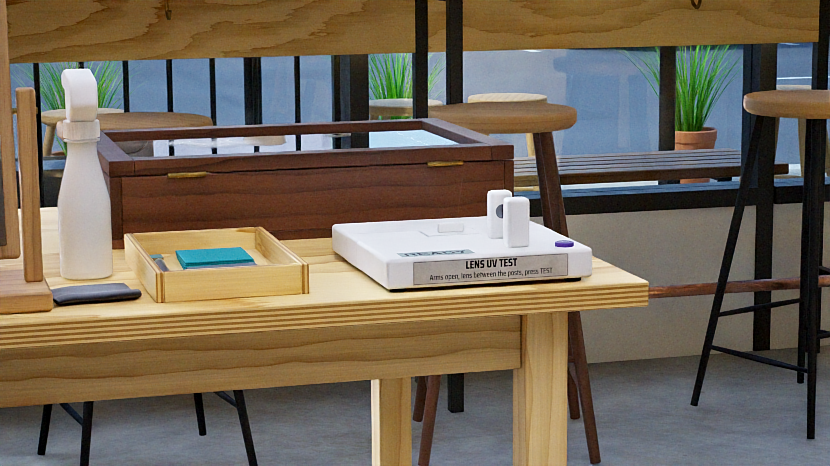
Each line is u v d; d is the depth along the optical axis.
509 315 1.690
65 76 1.732
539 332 1.731
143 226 1.916
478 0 4.242
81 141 1.729
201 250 1.821
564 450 1.757
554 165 3.669
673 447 3.815
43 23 3.982
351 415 4.081
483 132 3.619
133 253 1.775
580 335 3.679
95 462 3.737
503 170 2.016
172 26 4.059
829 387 4.296
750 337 4.659
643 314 4.568
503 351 1.737
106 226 1.748
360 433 3.936
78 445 3.861
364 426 3.991
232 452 3.801
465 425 3.993
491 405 4.157
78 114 1.716
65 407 3.610
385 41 4.197
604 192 4.513
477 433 3.930
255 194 1.944
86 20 4.006
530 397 1.739
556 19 4.301
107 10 4.015
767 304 4.182
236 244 1.867
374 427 2.313
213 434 3.937
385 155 1.976
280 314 1.629
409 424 2.299
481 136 2.094
